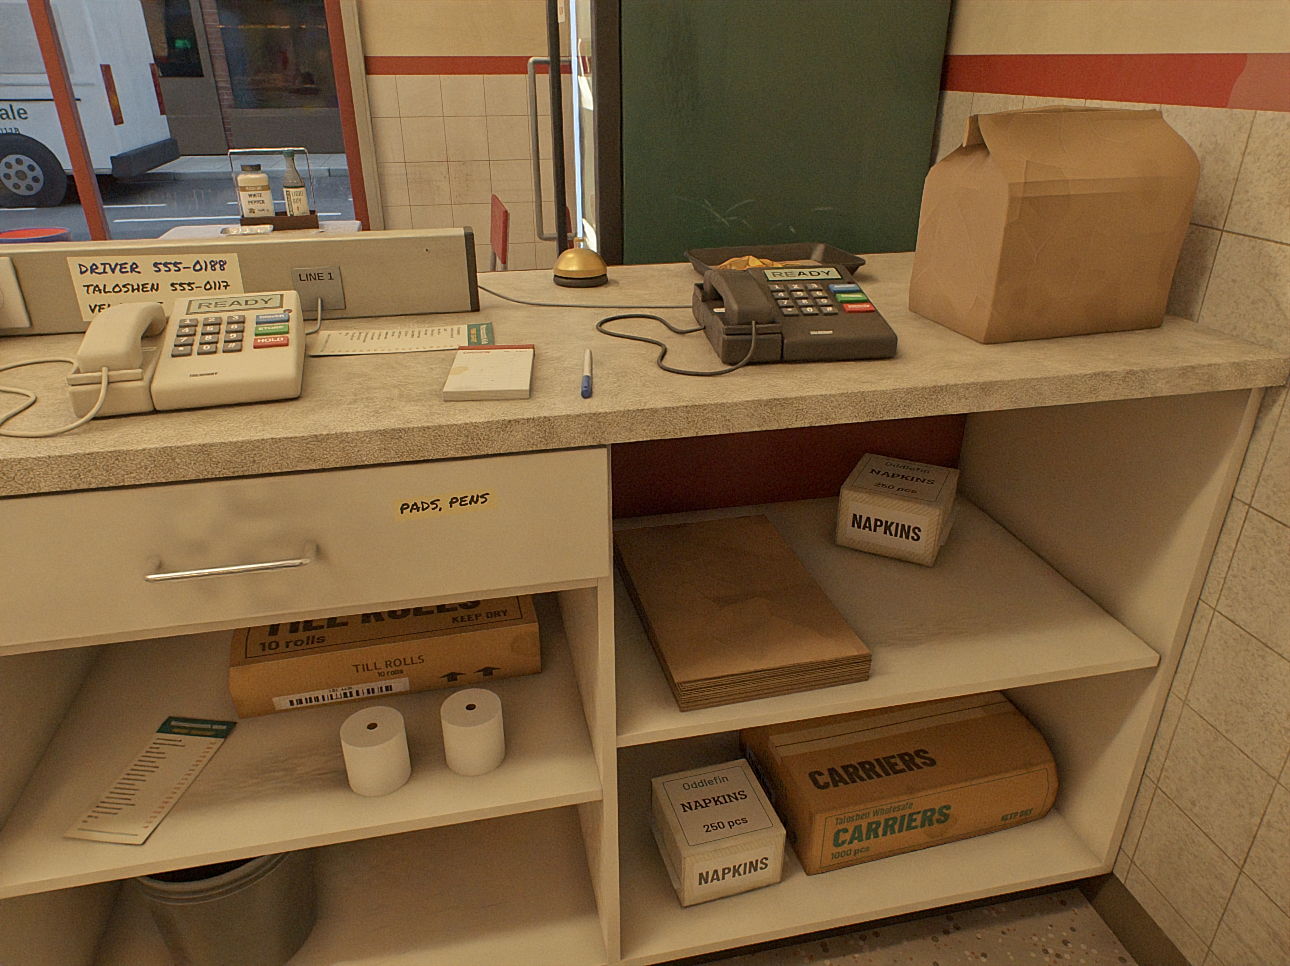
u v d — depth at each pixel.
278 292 1.029
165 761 1.151
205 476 0.808
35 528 0.799
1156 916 1.324
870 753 1.436
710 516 1.591
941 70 1.627
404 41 3.086
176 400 0.854
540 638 1.394
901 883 1.364
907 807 1.370
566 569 0.935
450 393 0.886
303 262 1.126
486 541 0.901
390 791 1.101
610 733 1.068
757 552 1.375
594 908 1.325
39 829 1.053
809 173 1.655
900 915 1.429
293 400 0.892
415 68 3.128
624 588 1.376
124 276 1.090
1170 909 1.294
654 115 1.554
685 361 1.004
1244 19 1.043
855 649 1.149
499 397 0.892
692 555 1.369
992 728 1.487
